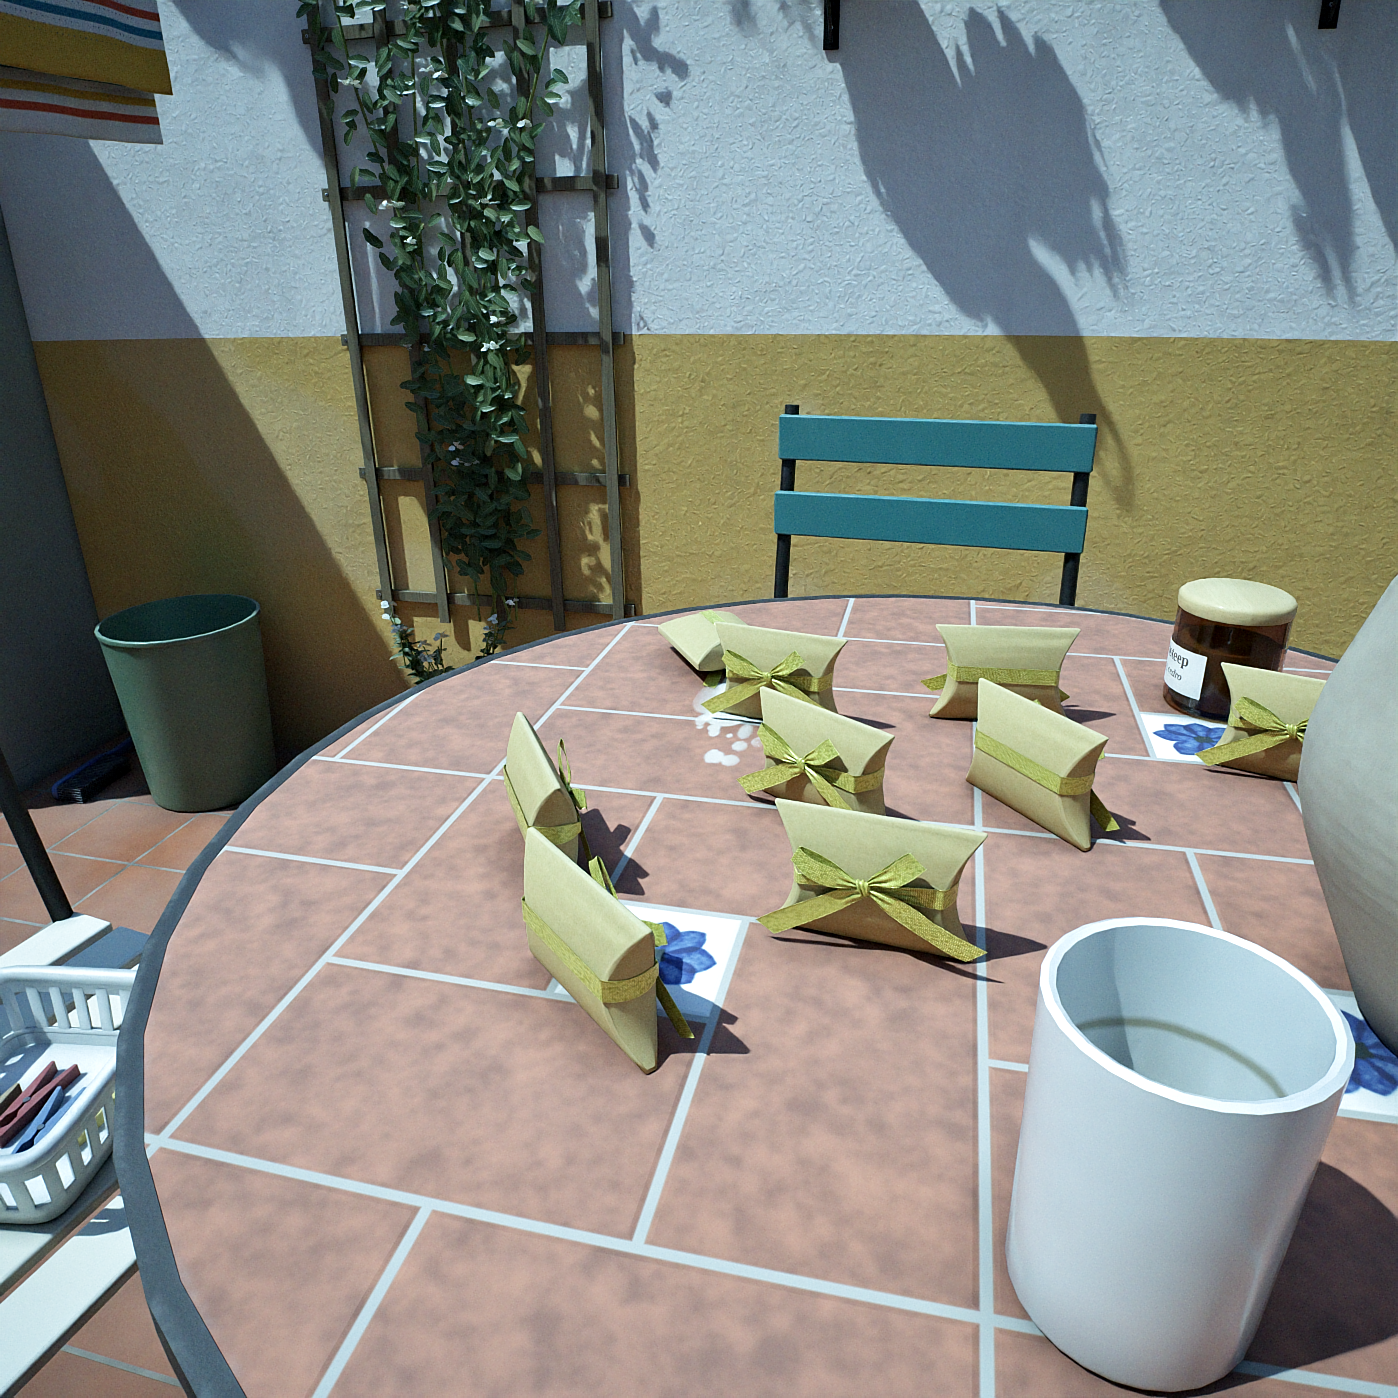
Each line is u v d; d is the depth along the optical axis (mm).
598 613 1976
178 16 1739
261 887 492
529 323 1801
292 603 2152
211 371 1988
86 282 1980
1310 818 366
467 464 1850
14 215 1962
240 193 1836
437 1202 323
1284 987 263
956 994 413
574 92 1637
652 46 1584
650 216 1683
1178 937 282
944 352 1655
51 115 1458
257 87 1754
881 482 1760
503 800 570
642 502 1878
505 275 1701
